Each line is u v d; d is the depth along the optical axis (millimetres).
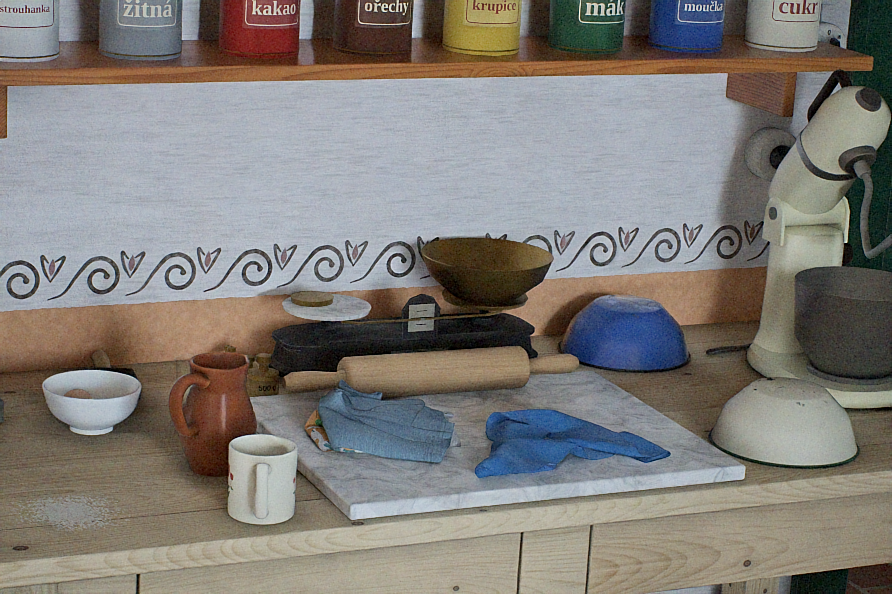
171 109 3169
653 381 3300
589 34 3220
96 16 3089
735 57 3276
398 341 3215
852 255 3404
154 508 2681
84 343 3207
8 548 2533
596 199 3489
